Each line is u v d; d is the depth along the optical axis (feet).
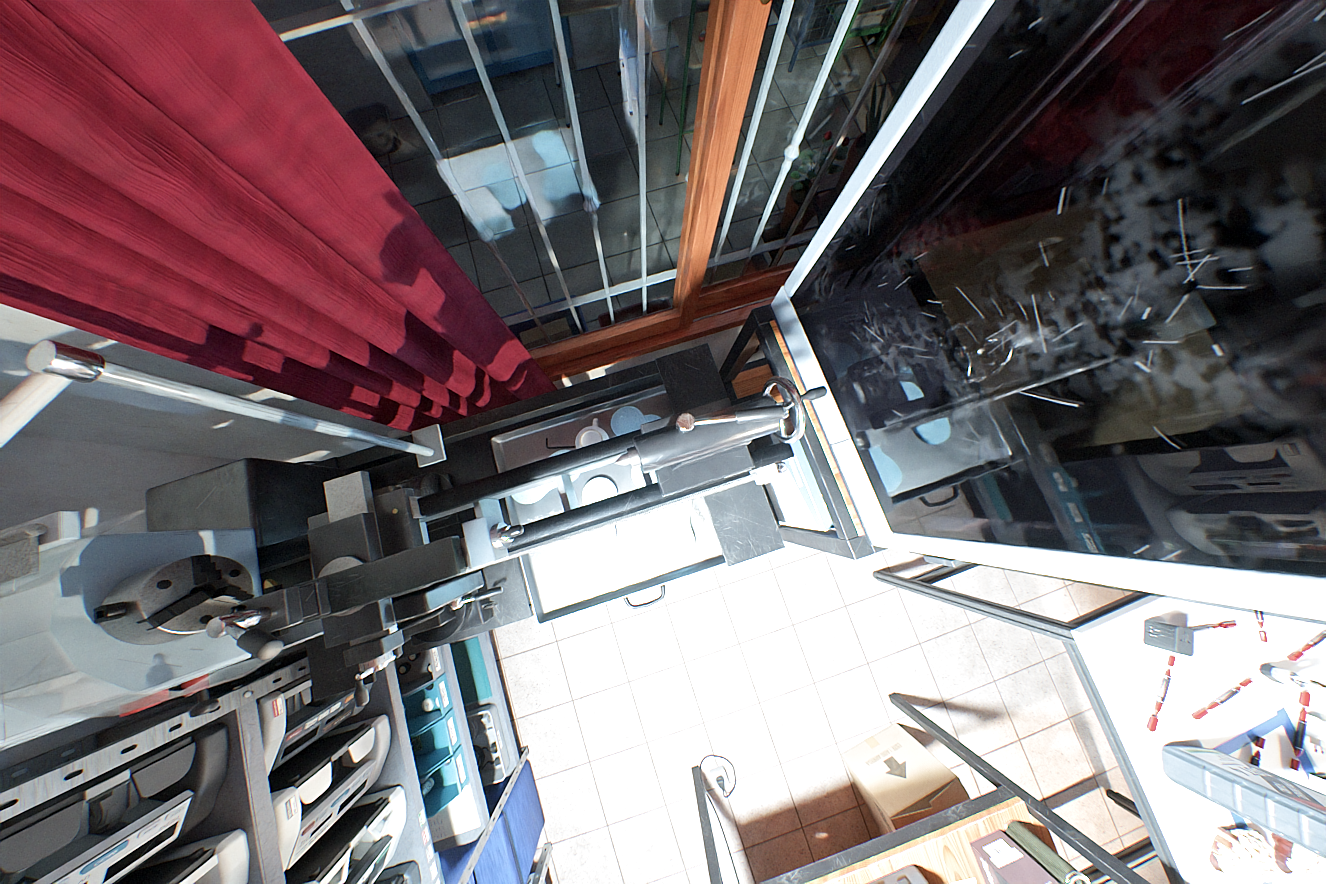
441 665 3.533
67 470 2.012
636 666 4.697
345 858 2.107
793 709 4.594
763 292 3.550
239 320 1.342
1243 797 1.881
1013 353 1.173
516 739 4.537
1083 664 2.487
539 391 3.067
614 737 4.541
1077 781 4.405
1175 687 2.342
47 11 0.558
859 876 2.754
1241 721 2.296
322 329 1.492
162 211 0.868
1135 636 2.407
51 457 1.961
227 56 0.753
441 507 1.580
